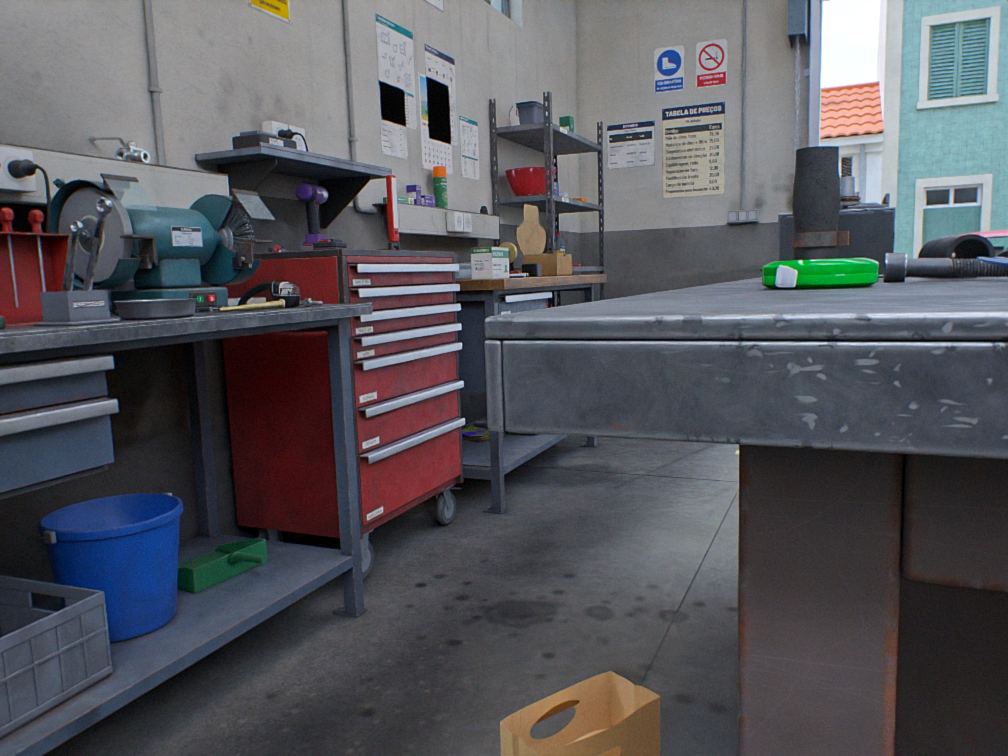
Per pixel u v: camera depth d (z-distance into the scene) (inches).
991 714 18.26
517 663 72.43
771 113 197.77
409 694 67.63
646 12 206.65
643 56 208.47
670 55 205.62
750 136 200.49
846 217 22.41
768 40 195.79
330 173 105.88
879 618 7.85
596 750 42.38
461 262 154.72
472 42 156.93
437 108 144.32
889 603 7.80
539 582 91.30
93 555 62.02
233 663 74.21
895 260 16.08
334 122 115.92
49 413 49.57
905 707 19.00
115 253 64.70
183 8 89.47
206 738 62.07
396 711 65.03
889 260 16.12
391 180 105.32
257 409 93.27
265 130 101.42
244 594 73.30
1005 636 17.93
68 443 52.11
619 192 215.95
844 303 8.17
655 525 110.36
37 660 53.01
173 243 69.99
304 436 90.98
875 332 6.45
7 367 47.37
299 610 85.71
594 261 221.44
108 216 64.45
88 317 53.09
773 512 8.13
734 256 206.03
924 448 6.42
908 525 7.65
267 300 90.48
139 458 85.33
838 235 19.48
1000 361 6.12
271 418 92.60
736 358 6.92
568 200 171.11
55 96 75.40
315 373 89.13
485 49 162.50
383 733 61.94
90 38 78.70
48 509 75.72
